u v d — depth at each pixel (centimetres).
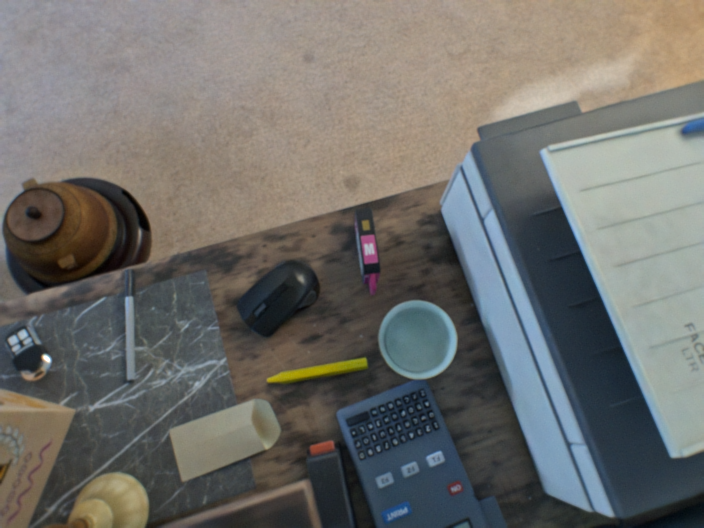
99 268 119.8
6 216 109.1
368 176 151.5
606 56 163.4
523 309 50.7
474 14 166.5
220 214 147.6
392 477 57.7
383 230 69.2
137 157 151.5
